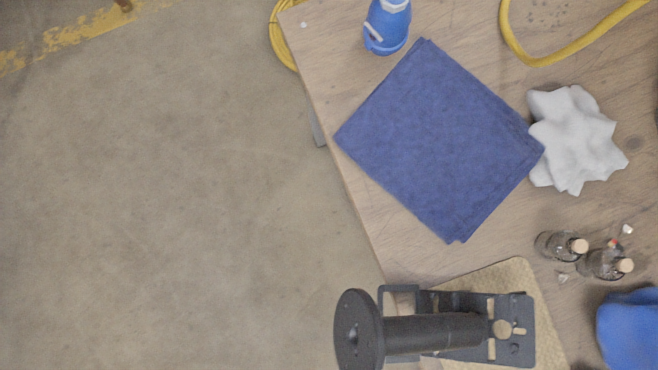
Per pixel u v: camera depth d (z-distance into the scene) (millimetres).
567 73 754
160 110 1609
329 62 753
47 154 1596
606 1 763
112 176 1591
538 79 753
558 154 697
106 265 1568
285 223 1582
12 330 1550
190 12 1636
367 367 564
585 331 722
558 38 758
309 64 753
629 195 739
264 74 1621
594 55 756
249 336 1553
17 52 1623
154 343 1550
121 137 1602
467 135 728
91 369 1542
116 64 1621
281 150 1601
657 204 738
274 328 1555
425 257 730
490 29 759
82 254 1571
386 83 732
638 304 700
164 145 1600
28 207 1582
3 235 1574
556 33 759
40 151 1597
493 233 733
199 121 1607
